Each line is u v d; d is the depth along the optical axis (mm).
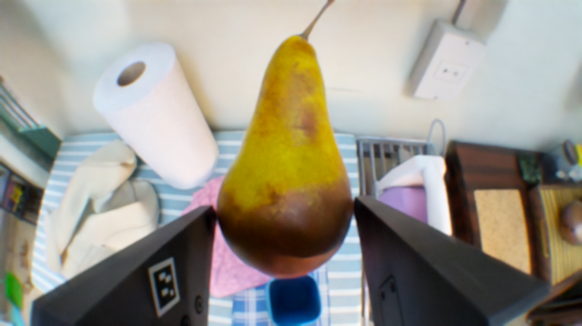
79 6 203
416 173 346
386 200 392
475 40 232
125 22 255
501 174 444
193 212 105
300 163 100
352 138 477
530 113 371
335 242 105
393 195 381
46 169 1121
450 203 501
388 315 71
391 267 71
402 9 248
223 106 444
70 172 440
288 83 104
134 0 226
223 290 335
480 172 446
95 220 297
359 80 373
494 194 421
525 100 342
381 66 342
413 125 469
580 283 688
